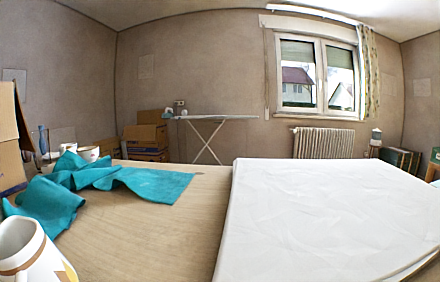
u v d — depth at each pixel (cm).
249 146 223.9
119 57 224.7
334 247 11.3
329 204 18.9
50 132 124.5
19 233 5.3
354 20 136.6
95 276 10.0
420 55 93.4
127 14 170.5
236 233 15.8
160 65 218.4
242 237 15.2
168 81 221.8
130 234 17.8
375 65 143.2
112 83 230.6
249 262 11.7
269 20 180.4
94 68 184.3
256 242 14.2
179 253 15.7
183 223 21.4
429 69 82.8
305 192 23.4
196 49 206.2
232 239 14.9
